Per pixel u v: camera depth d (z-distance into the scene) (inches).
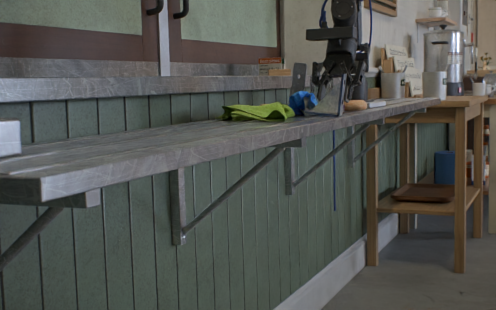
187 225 66.81
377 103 85.85
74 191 29.88
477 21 315.67
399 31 160.58
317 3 114.95
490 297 111.81
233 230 79.97
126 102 59.76
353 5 67.03
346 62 68.54
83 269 54.73
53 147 41.49
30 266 49.24
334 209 107.55
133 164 33.98
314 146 105.79
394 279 123.29
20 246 35.61
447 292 115.02
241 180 63.91
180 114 68.22
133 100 60.73
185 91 64.73
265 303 89.17
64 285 52.65
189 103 69.83
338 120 65.27
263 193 87.83
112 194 58.12
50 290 51.20
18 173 29.18
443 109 124.36
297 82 80.86
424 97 127.11
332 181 114.52
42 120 50.03
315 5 115.12
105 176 31.90
